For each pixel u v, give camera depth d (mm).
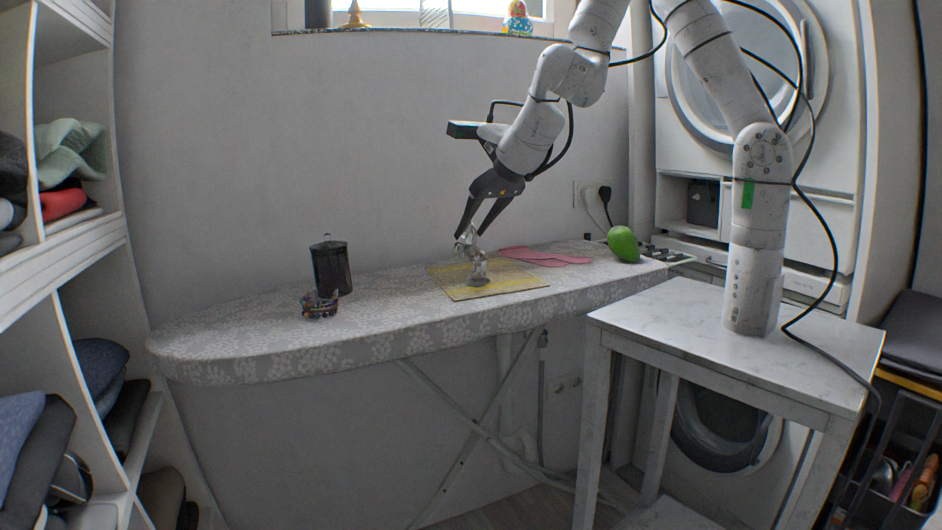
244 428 1000
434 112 1034
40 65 520
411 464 1246
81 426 453
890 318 719
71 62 567
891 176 668
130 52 691
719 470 1086
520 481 1463
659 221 1255
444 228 1119
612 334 729
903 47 649
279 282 968
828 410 437
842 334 593
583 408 820
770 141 544
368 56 932
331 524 1174
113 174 672
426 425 1235
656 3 617
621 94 1263
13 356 385
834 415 431
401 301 822
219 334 691
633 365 1418
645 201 1268
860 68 631
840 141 705
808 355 548
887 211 684
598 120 1247
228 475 1003
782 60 1174
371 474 1194
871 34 540
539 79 594
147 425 674
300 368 652
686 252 1147
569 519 1328
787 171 546
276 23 1013
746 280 618
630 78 1157
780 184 552
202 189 843
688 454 1196
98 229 581
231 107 830
